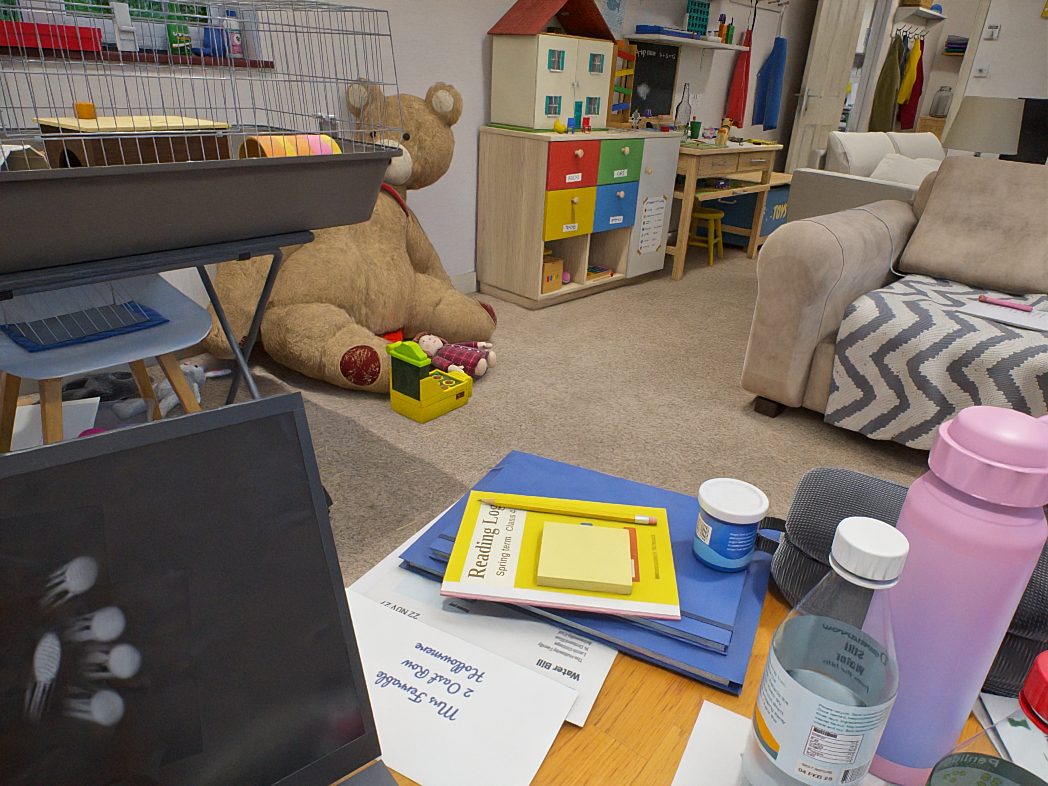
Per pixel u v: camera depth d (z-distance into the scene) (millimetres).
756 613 580
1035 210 2327
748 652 539
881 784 460
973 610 396
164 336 1627
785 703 375
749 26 4722
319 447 2083
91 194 1172
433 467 2018
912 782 456
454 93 2647
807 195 4168
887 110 6711
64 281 1177
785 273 2227
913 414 2086
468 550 605
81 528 343
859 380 2195
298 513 407
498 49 3130
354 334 2360
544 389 2558
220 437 382
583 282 3556
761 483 2046
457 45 3072
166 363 1700
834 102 5622
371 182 1611
